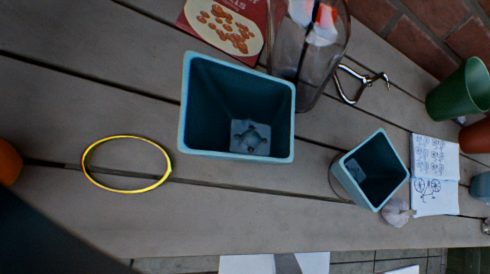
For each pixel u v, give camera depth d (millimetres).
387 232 340
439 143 409
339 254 1083
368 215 319
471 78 385
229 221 213
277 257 816
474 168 522
